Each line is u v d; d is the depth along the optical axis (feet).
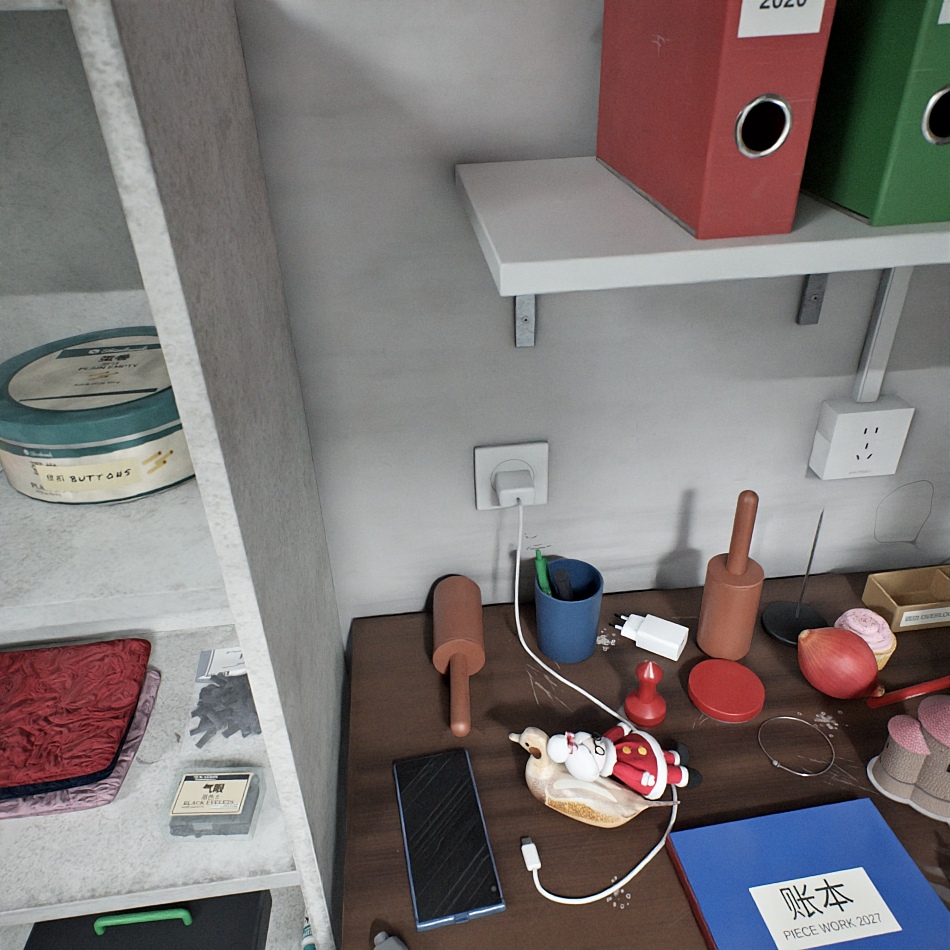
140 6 1.238
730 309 2.674
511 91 2.245
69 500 1.933
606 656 2.924
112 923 3.015
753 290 2.646
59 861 2.284
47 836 2.352
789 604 3.081
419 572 3.132
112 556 1.773
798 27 1.390
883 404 2.863
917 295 2.723
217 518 1.563
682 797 2.418
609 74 2.088
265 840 2.309
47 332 2.415
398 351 2.624
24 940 3.205
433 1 2.112
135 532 1.849
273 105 2.200
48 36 2.022
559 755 2.270
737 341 2.740
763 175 1.518
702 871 2.168
